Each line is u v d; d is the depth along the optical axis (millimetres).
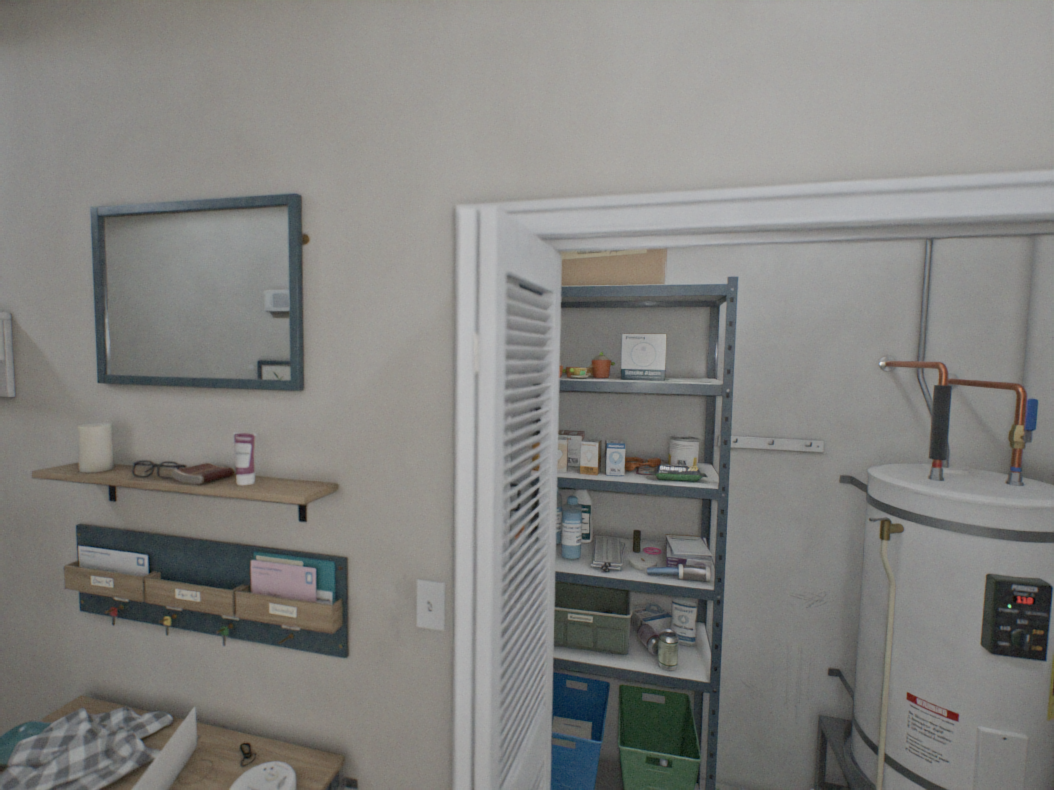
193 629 1316
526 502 1565
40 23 1325
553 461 1089
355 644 1216
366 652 1210
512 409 860
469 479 779
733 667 2048
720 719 2074
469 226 753
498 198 1063
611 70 993
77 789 1088
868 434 1880
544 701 1117
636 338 1751
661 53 969
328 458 1201
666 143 977
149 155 1269
